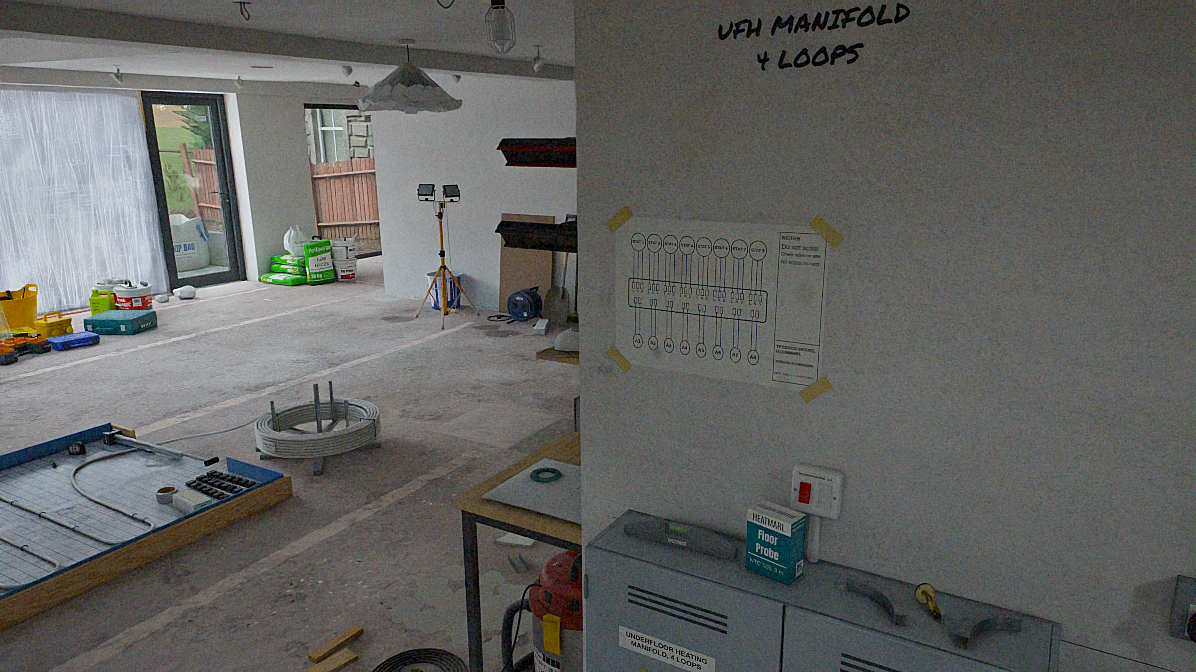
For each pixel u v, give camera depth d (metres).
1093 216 1.180
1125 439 1.224
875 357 1.385
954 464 1.358
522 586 3.308
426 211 8.564
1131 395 1.207
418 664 2.840
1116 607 1.283
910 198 1.300
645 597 1.522
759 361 1.493
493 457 4.602
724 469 1.584
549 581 2.467
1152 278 1.162
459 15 3.938
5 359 6.475
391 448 4.743
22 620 3.122
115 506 3.908
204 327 7.664
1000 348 1.282
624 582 1.540
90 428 4.744
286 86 9.819
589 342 1.681
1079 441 1.255
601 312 1.649
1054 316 1.234
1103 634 1.302
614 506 1.743
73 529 3.705
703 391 1.569
